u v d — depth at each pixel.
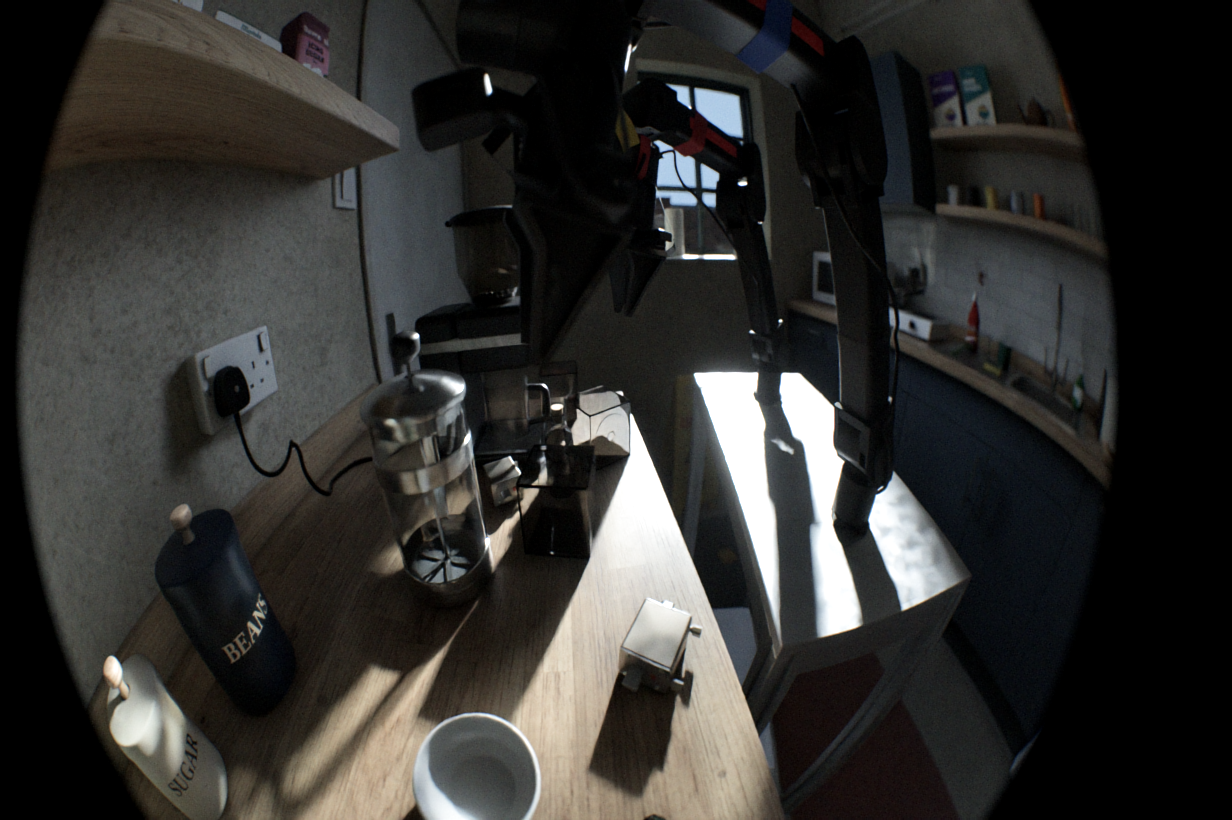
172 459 0.190
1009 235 0.419
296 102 0.240
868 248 0.209
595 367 1.946
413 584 0.286
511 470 0.452
